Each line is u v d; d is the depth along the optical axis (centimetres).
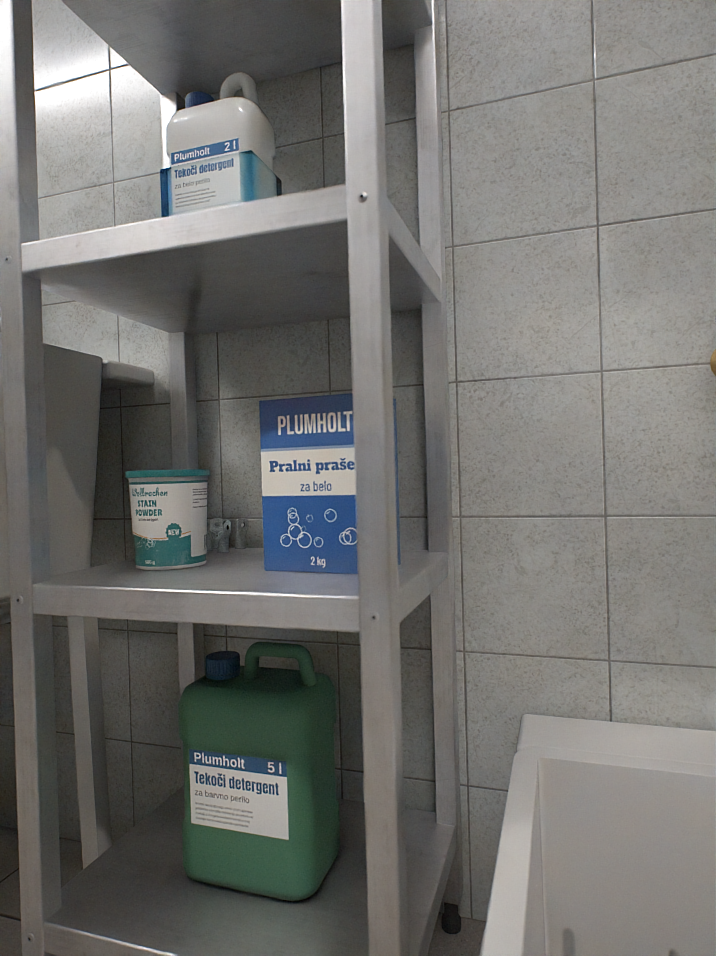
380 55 59.1
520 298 88.5
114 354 110.7
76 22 112.1
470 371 90.9
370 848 58.5
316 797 75.6
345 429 71.8
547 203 87.1
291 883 72.9
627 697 84.9
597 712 86.1
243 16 85.1
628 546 84.5
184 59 93.5
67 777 115.5
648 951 71.2
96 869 81.1
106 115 110.4
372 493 57.9
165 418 107.5
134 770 110.8
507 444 89.4
